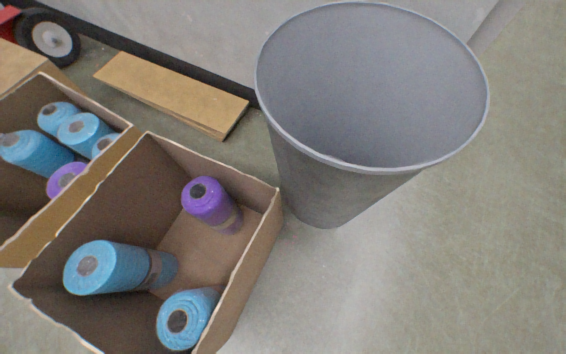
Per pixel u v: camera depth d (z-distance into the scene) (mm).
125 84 854
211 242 654
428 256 638
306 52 420
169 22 701
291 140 261
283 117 505
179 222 679
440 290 602
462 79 328
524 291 599
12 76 566
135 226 541
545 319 573
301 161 304
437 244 651
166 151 532
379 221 681
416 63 396
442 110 366
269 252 628
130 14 762
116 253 409
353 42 424
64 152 584
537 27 1048
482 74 300
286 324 574
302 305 591
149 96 828
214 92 833
